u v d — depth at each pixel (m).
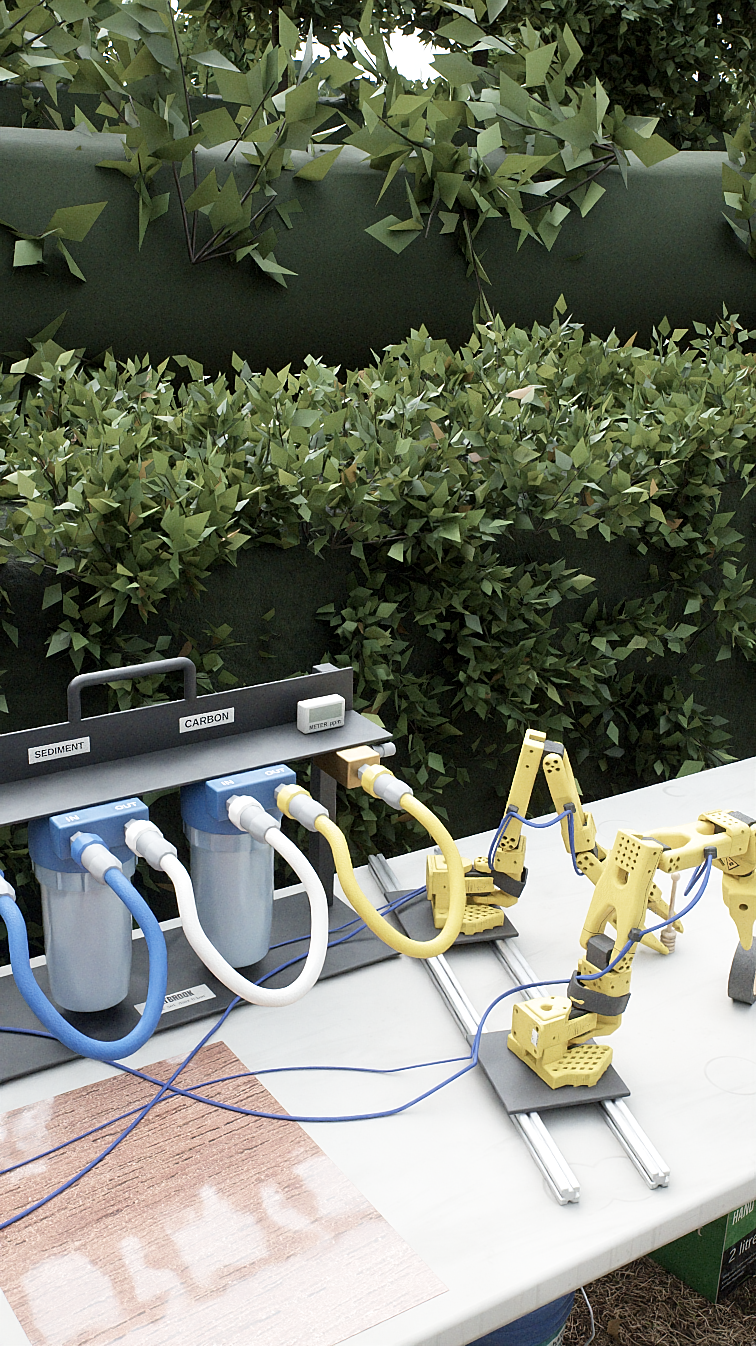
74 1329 1.247
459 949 1.842
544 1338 1.946
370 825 2.208
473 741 2.427
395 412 2.171
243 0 47.237
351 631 2.142
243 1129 1.500
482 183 7.709
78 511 2.102
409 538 2.159
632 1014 1.720
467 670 2.300
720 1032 1.691
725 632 2.478
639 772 2.566
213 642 2.008
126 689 1.913
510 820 1.782
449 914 1.558
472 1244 1.359
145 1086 1.561
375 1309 1.280
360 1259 1.335
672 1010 1.730
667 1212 1.408
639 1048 1.657
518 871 1.820
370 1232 1.368
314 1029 1.670
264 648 2.141
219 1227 1.367
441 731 2.370
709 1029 1.696
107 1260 1.323
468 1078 1.594
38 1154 1.454
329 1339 1.247
